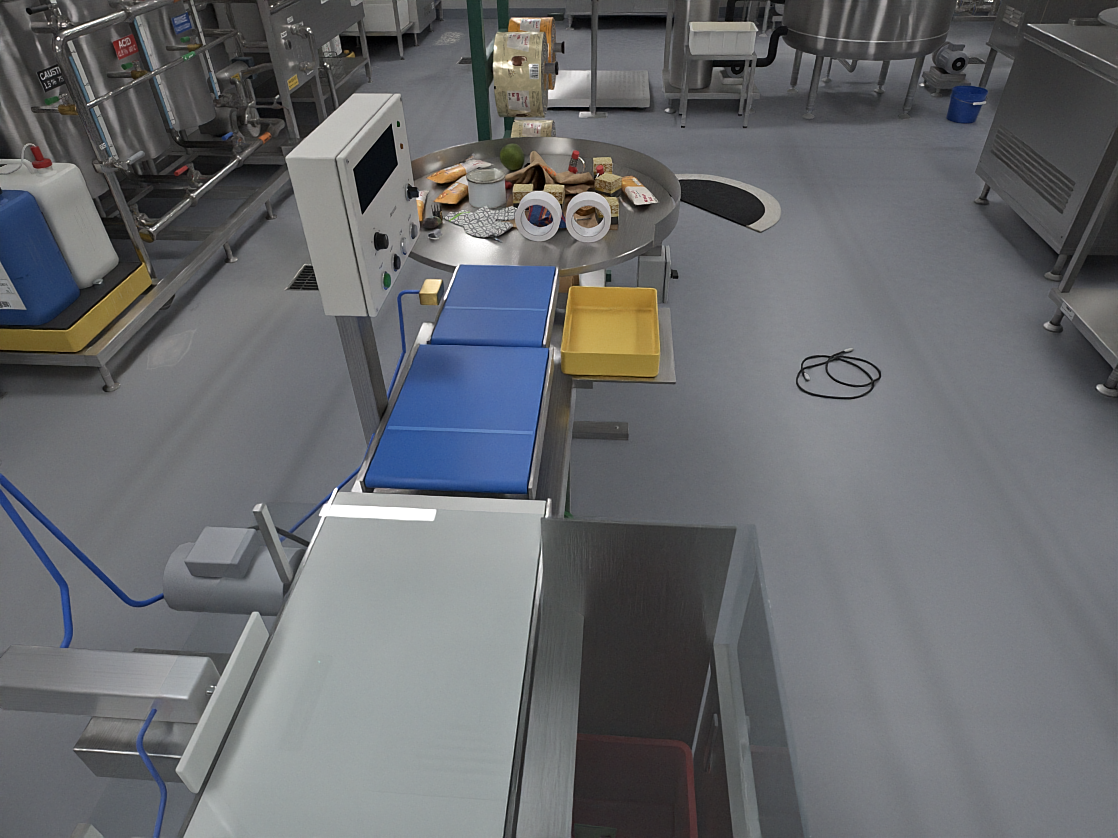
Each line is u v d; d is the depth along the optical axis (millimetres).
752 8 5234
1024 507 2113
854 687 1679
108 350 2604
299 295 3181
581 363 1386
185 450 2380
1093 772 1519
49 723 1646
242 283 3277
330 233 1003
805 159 4385
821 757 1554
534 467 1072
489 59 2281
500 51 2214
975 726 1601
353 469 2293
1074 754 1549
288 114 3940
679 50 4995
